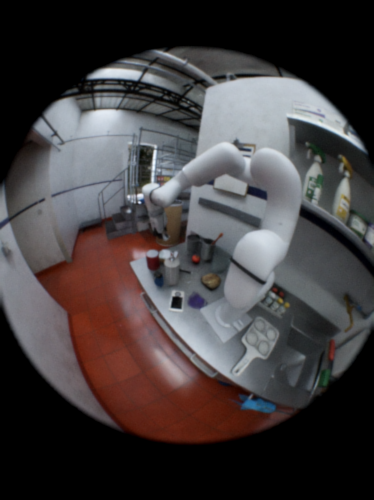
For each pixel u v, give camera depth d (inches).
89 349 19.53
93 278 51.82
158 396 12.83
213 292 22.13
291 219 6.53
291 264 17.09
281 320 15.53
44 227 29.65
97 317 34.11
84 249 71.27
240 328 13.80
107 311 38.84
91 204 100.84
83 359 13.84
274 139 11.03
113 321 35.86
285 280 18.62
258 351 10.67
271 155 4.91
